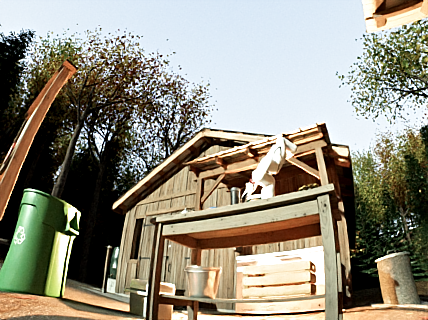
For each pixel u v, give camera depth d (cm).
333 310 86.4
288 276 118.7
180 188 544.8
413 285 174.0
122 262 530.6
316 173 277.1
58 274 140.7
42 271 128.4
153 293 144.1
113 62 911.6
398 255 190.1
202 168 396.3
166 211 531.3
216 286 154.2
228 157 364.3
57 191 674.4
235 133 502.3
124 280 496.5
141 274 481.6
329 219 110.7
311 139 322.8
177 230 162.8
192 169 375.8
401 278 178.6
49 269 132.7
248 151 325.3
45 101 141.9
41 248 134.6
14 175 111.7
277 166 166.8
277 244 364.2
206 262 417.1
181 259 448.6
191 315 170.3
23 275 118.9
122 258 537.2
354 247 961.8
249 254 382.6
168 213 527.4
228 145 529.4
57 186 682.2
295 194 125.3
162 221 169.2
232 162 354.5
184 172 563.3
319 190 118.7
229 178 464.7
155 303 142.0
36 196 147.8
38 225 140.1
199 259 199.0
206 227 151.5
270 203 131.1
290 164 413.6
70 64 161.2
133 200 619.2
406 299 168.7
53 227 147.6
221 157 356.4
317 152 286.6
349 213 608.4
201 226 153.9
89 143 1117.9
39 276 125.2
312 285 115.8
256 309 264.9
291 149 172.5
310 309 230.2
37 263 127.9
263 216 134.3
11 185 108.5
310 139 322.6
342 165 372.4
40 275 126.1
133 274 493.4
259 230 175.9
